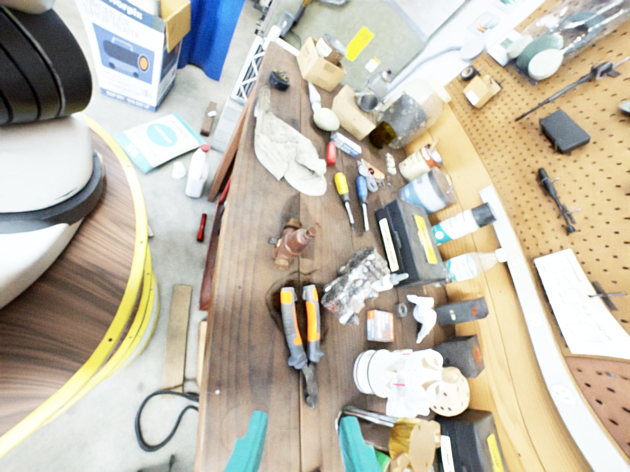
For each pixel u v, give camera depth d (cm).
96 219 28.2
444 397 40.8
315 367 34.1
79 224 25.8
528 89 57.8
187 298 102.3
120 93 116.5
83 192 23.7
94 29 86.5
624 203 38.1
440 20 89.4
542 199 51.1
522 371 45.4
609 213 39.3
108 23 85.0
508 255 54.1
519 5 66.0
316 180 53.0
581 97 46.7
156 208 113.2
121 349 38.2
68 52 14.9
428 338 54.1
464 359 46.3
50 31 13.9
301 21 90.9
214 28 135.0
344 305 31.5
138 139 114.3
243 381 27.4
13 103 13.8
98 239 27.5
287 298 33.4
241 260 34.7
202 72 174.4
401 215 54.2
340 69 71.3
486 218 56.1
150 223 108.4
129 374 77.7
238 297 32.0
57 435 61.1
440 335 57.9
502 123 64.1
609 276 37.5
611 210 39.2
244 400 26.3
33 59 13.5
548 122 49.5
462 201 72.1
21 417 18.0
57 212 20.8
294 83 67.4
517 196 57.0
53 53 14.2
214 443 22.1
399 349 46.5
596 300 37.4
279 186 45.7
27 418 18.2
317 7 85.6
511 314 51.6
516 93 60.9
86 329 22.8
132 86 114.1
